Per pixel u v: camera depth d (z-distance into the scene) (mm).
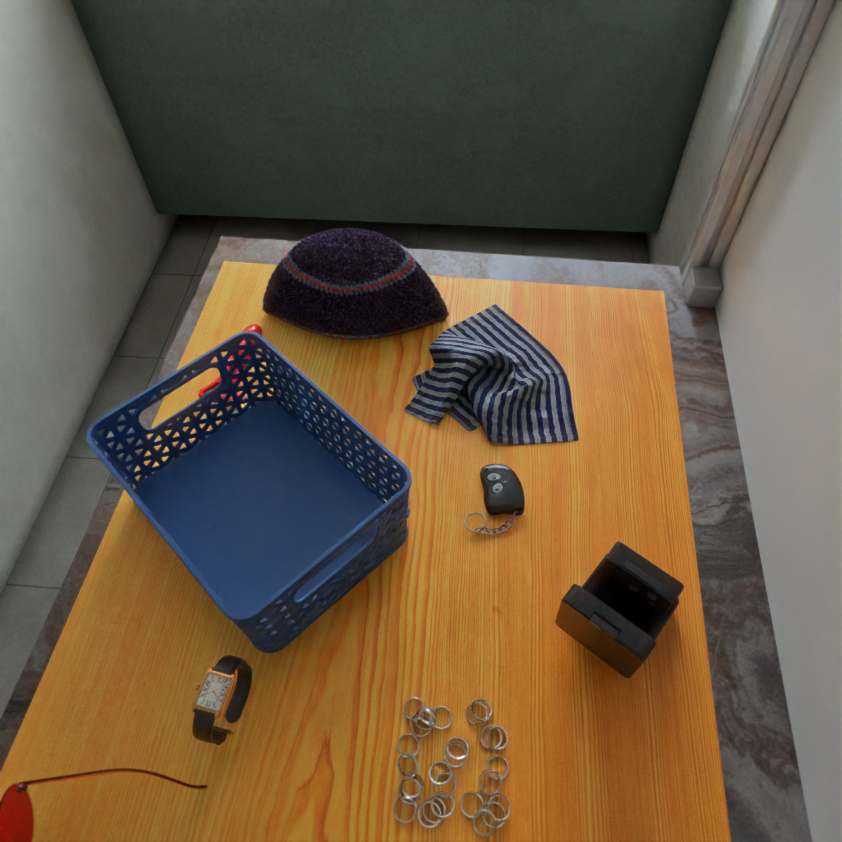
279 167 1897
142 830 558
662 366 841
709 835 550
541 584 677
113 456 694
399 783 575
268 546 699
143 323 1925
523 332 876
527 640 644
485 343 866
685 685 618
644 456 764
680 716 603
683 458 761
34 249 1503
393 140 1802
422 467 760
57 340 1605
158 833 557
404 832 554
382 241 809
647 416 796
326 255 797
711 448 770
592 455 766
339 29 1583
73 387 1680
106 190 1777
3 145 1388
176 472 754
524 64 1614
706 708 606
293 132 1807
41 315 1540
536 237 2117
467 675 626
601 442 776
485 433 782
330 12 1554
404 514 656
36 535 1538
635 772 577
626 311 897
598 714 605
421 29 1568
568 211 1937
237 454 767
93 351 1759
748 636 645
